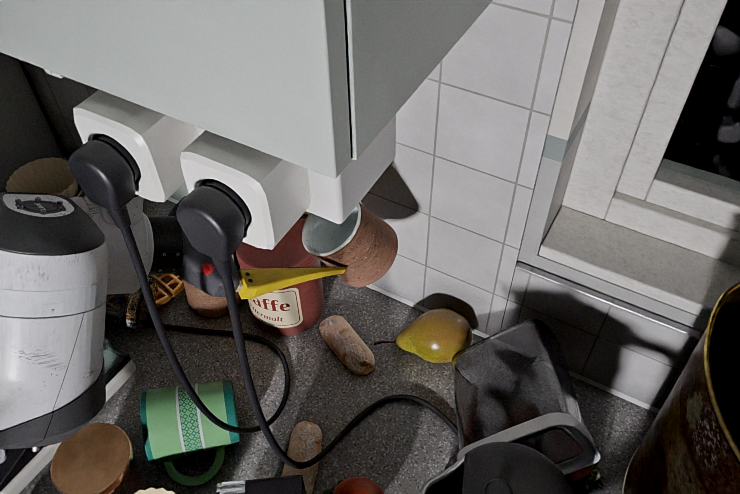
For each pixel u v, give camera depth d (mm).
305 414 884
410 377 918
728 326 685
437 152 762
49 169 1120
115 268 571
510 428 728
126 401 902
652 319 768
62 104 1126
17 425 462
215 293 630
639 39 650
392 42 359
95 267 478
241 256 872
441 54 433
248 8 310
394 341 946
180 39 349
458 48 653
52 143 1233
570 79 627
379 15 334
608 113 722
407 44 378
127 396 907
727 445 539
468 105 694
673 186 757
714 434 557
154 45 364
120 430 766
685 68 659
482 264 855
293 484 699
